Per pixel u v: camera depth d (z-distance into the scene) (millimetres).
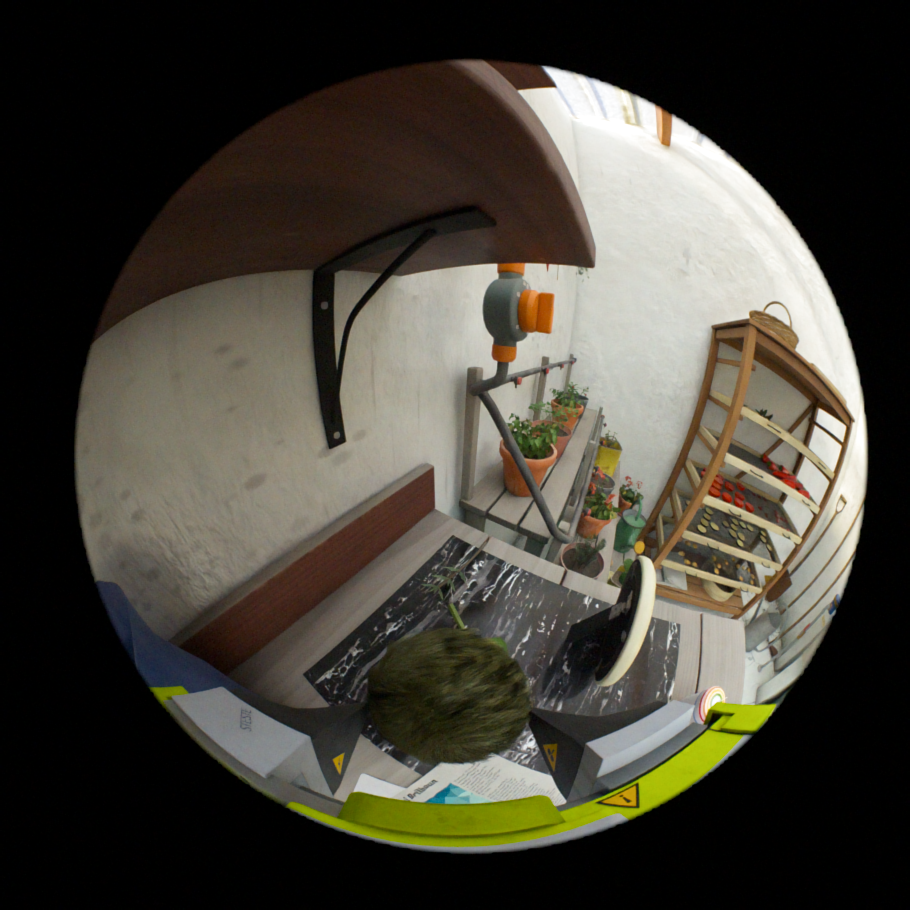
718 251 431
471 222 85
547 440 463
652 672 156
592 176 576
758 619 443
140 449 54
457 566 321
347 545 263
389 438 311
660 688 132
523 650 215
